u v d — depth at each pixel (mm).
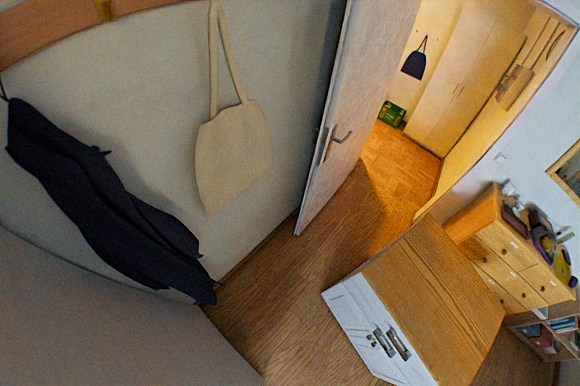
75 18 152
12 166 178
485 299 661
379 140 2628
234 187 724
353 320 1022
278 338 1197
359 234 1729
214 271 1186
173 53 329
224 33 339
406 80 2522
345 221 1804
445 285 722
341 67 577
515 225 776
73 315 253
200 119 494
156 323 568
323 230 1737
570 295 475
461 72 1639
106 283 459
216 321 1232
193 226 750
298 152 1108
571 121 449
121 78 280
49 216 276
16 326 120
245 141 612
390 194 2037
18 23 91
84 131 274
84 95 241
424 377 547
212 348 828
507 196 916
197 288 807
